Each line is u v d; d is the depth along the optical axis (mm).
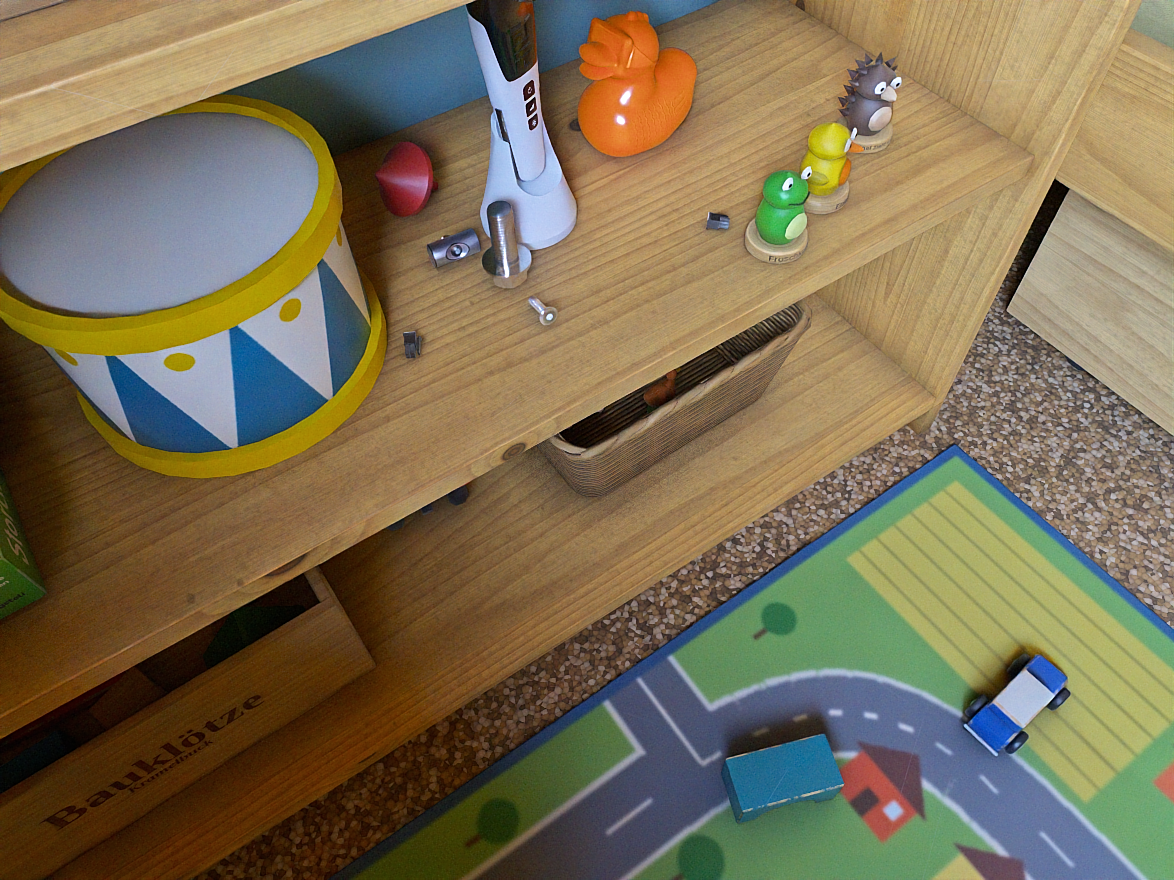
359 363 505
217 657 639
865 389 837
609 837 667
